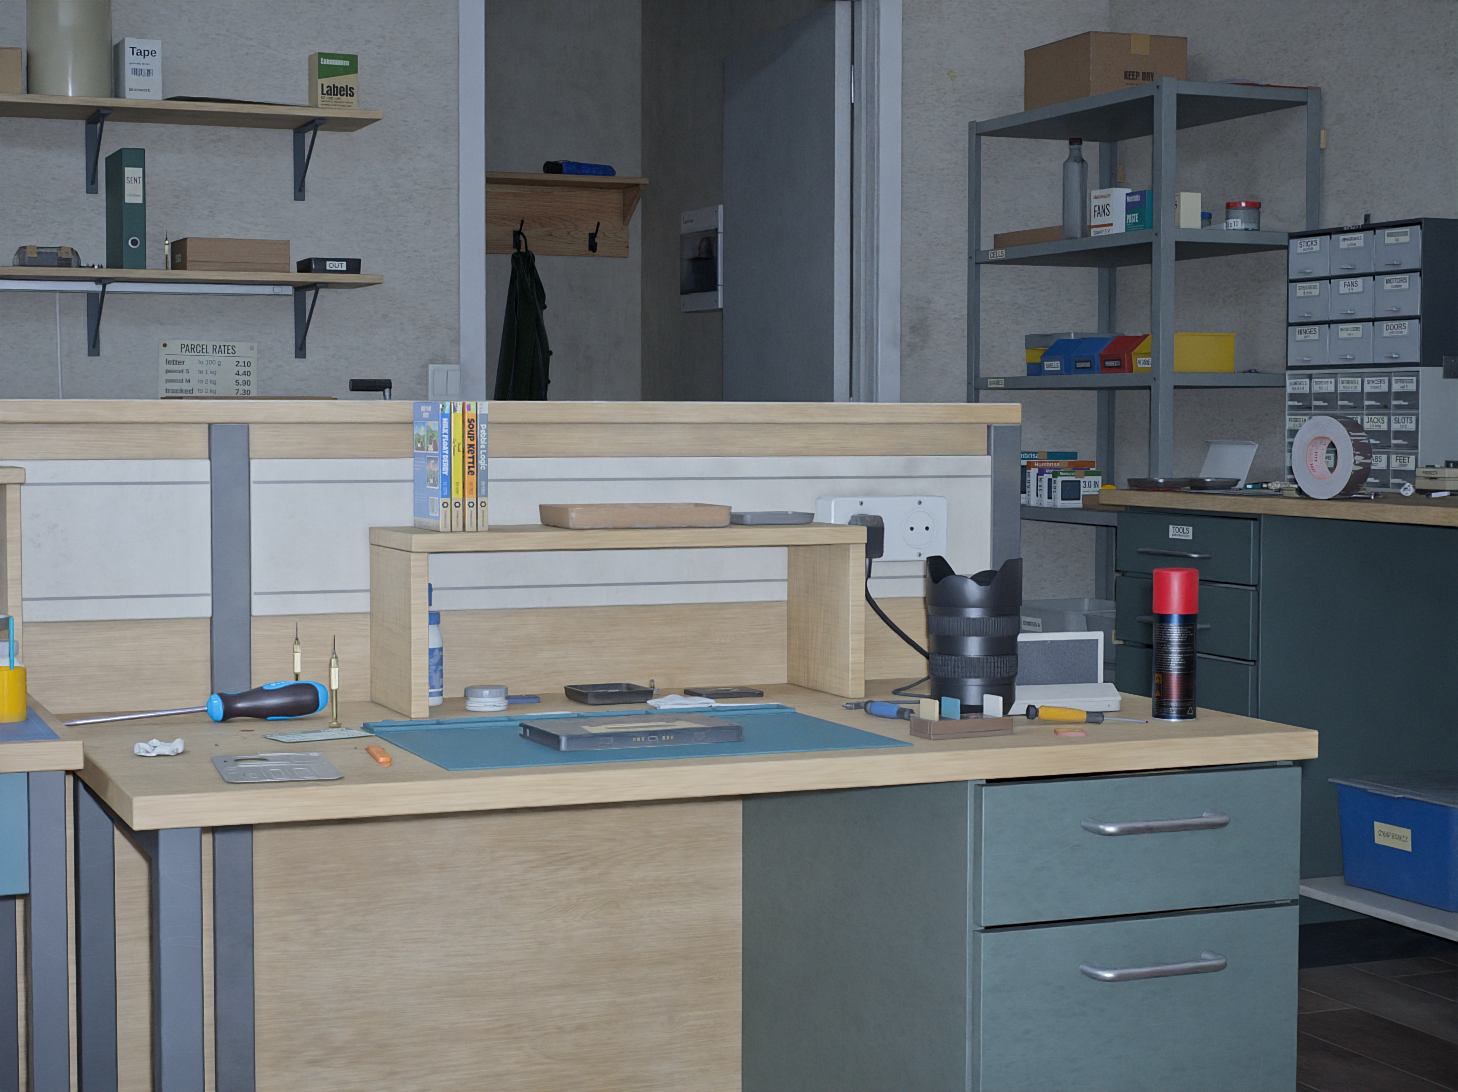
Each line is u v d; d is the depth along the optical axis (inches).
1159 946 88.84
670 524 98.33
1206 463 211.96
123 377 203.85
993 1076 86.50
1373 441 189.89
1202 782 89.18
